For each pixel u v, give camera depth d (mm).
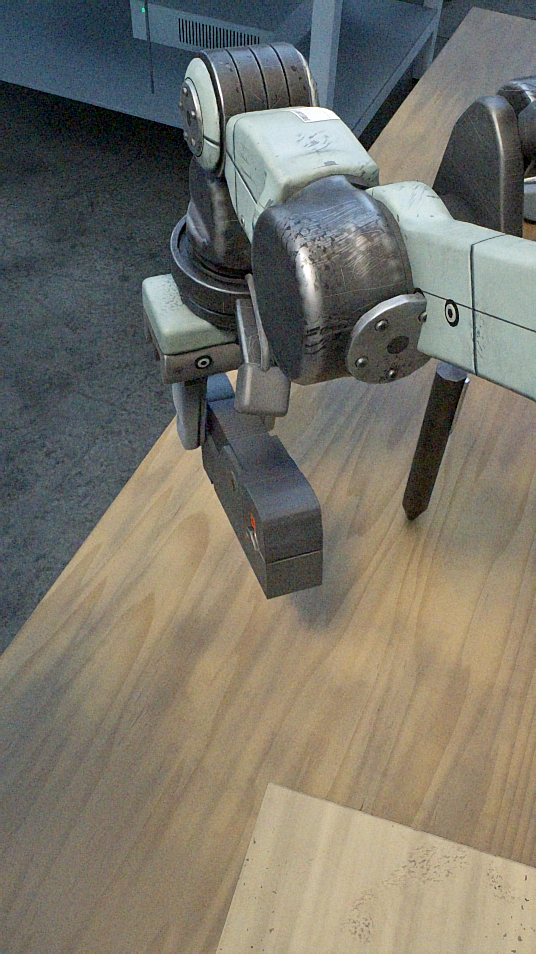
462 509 551
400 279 224
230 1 2266
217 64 284
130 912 401
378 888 401
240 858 417
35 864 413
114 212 2234
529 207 723
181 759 446
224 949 384
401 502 554
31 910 400
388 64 2283
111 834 422
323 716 463
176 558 523
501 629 498
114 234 2177
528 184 720
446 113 856
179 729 456
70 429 1768
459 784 442
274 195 250
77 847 418
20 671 474
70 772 441
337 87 2200
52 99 2577
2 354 1899
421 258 220
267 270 243
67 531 1611
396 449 581
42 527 1615
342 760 448
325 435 587
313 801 425
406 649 489
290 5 2261
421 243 218
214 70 282
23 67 2222
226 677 475
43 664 477
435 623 500
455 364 217
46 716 459
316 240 220
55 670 475
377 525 542
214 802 433
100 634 490
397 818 431
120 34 2348
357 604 506
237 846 420
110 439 1754
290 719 461
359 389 615
